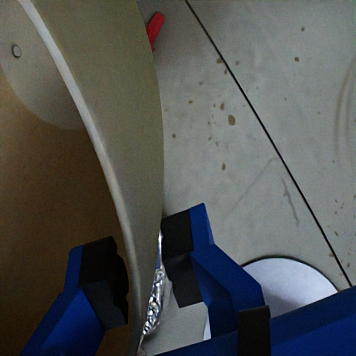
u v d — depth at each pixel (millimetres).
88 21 81
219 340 79
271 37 308
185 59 334
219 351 76
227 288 96
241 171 328
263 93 315
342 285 308
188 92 337
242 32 315
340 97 294
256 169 324
